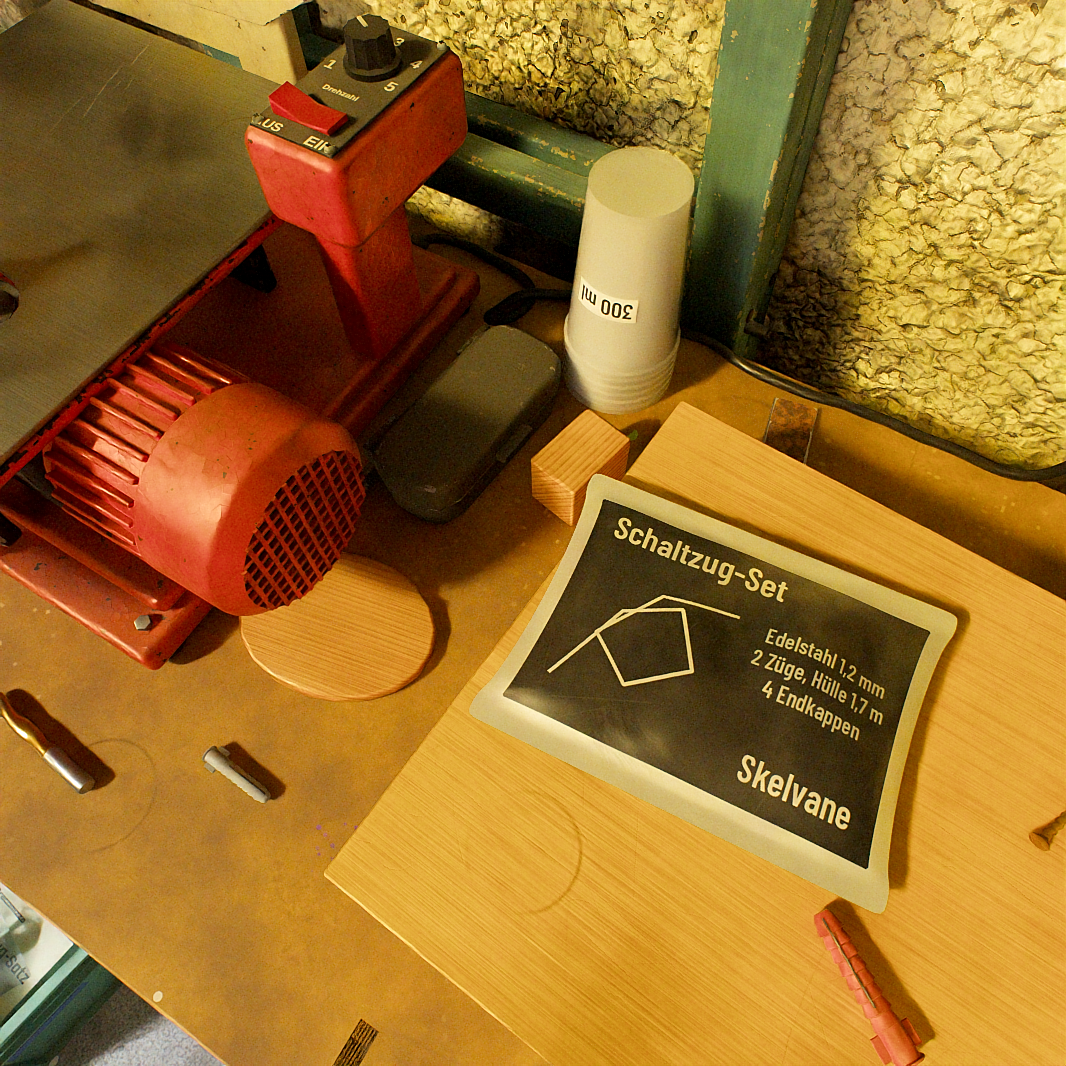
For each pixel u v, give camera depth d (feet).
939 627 1.059
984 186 1.530
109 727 1.343
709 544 1.105
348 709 1.354
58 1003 2.846
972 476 1.563
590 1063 0.871
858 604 1.059
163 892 1.221
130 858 1.245
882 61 1.461
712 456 1.246
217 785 1.296
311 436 1.103
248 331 1.587
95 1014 3.176
